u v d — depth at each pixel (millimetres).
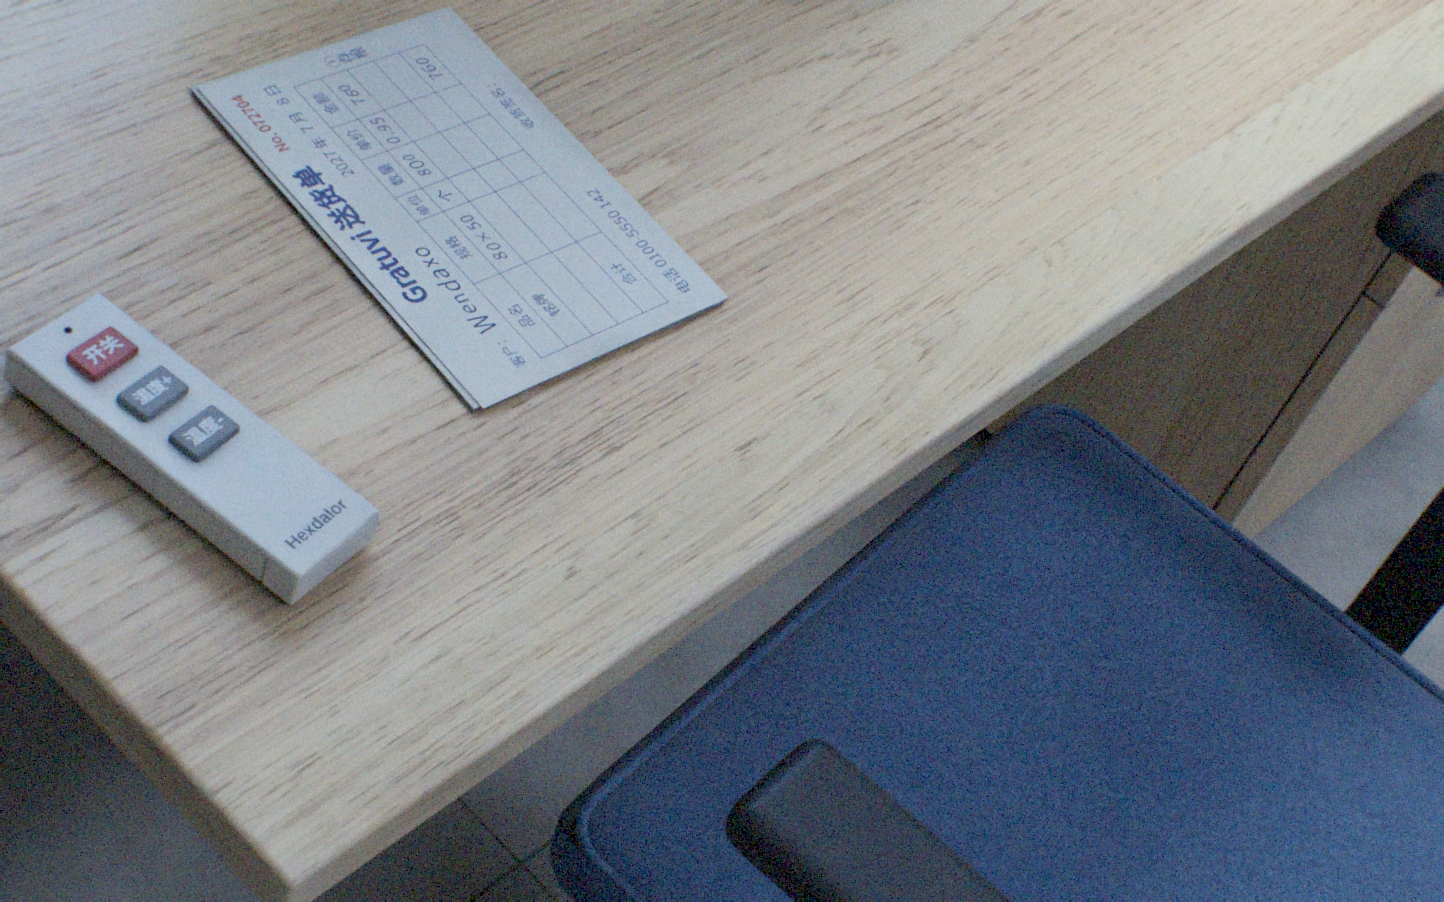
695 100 1092
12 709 1647
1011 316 1059
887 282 1051
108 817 1615
